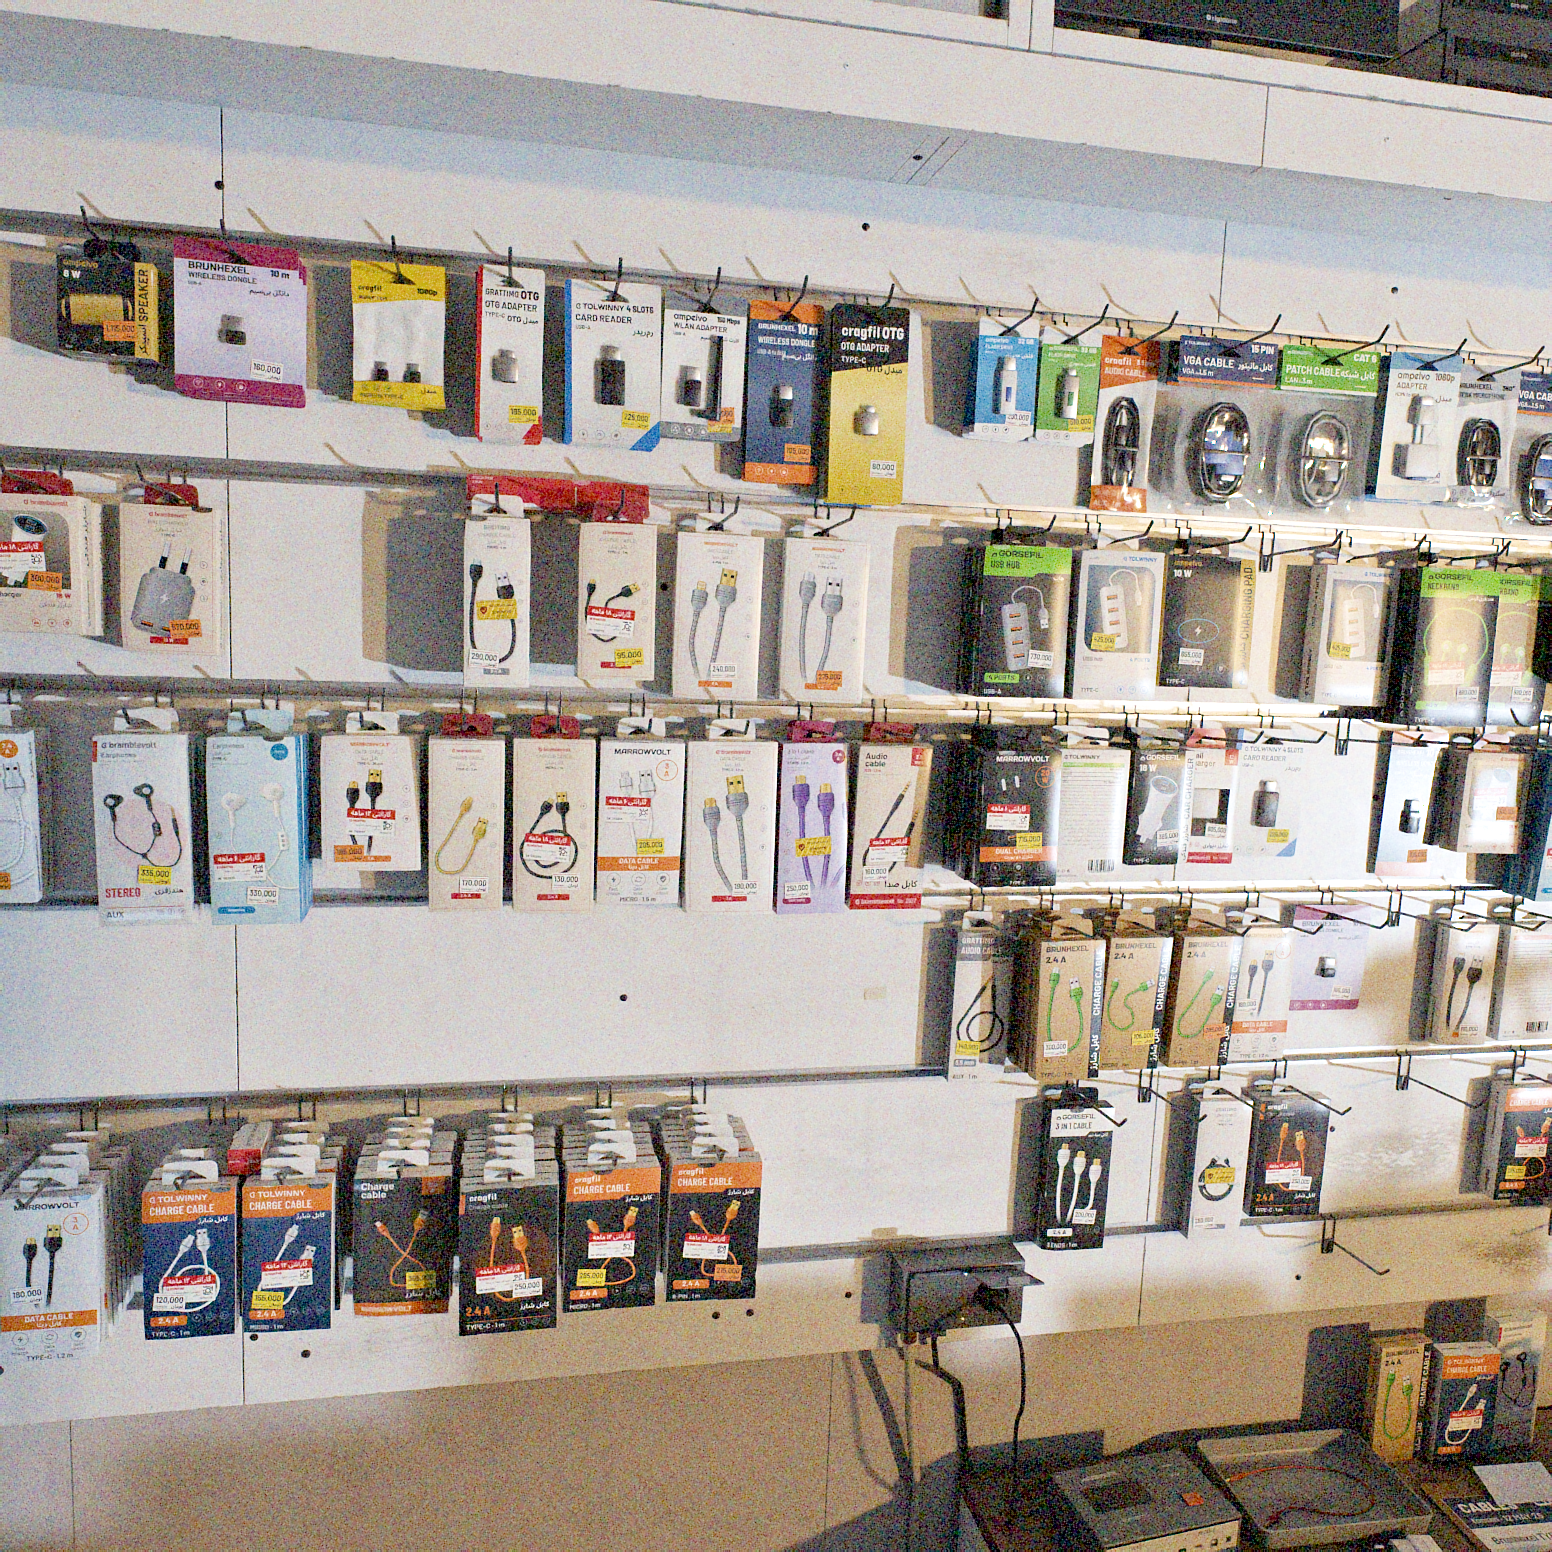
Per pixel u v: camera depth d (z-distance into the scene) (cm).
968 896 131.2
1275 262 129.0
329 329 111.5
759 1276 132.1
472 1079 123.1
